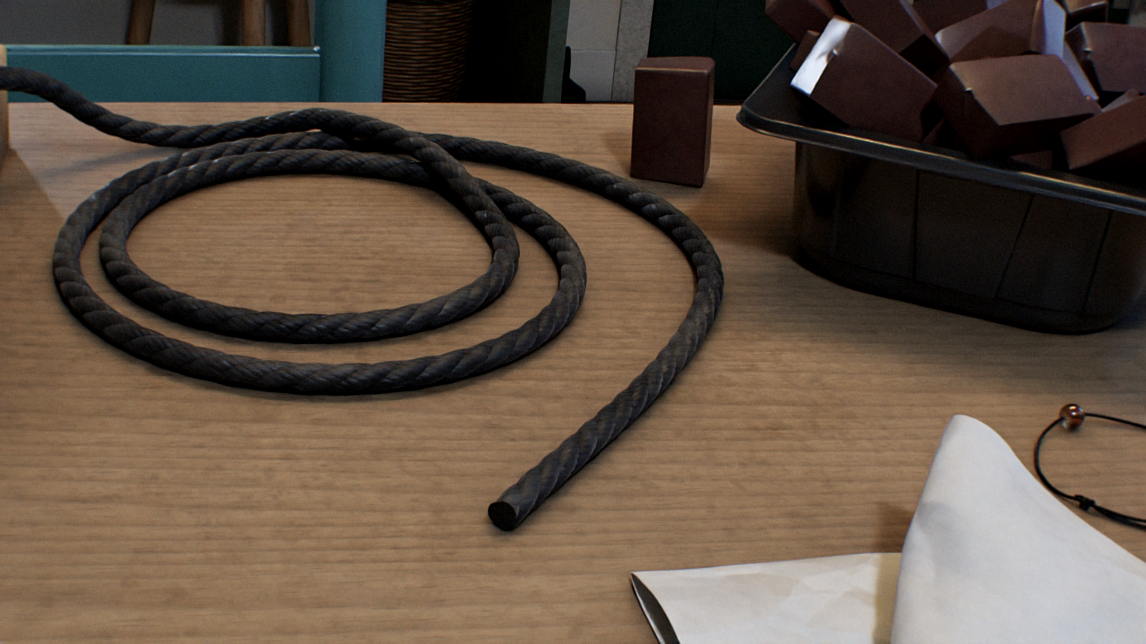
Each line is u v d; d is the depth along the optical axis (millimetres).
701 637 412
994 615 388
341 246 607
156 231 604
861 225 595
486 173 677
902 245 592
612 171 690
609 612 432
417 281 587
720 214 662
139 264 580
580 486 483
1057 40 609
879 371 559
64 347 525
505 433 504
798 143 607
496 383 530
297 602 423
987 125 552
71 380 508
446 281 589
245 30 2313
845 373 556
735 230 650
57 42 2757
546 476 470
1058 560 410
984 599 392
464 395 522
